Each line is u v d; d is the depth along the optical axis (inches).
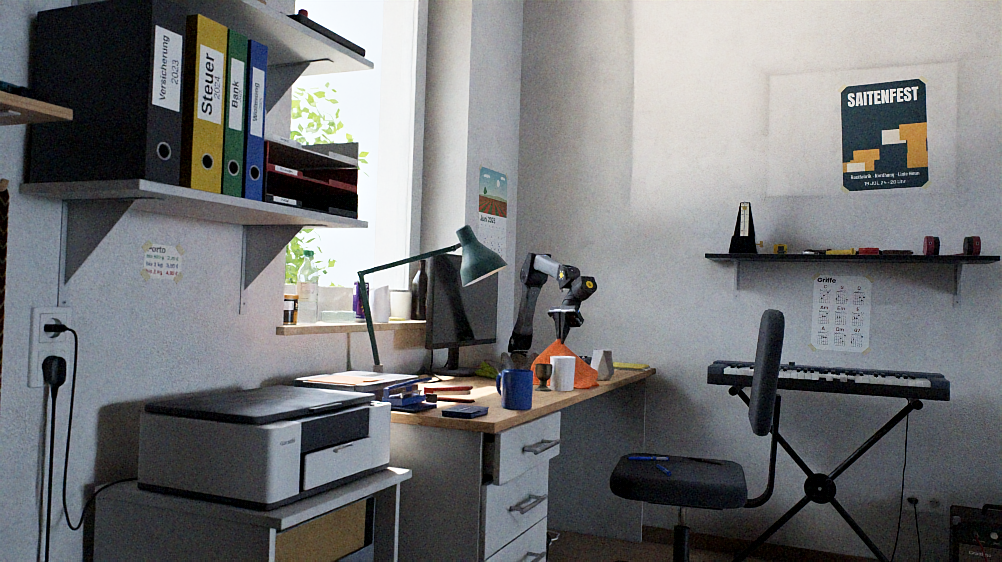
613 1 137.79
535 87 142.99
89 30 54.20
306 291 89.63
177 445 58.86
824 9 124.13
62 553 59.86
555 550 124.73
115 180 52.31
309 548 61.70
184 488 58.44
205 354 73.09
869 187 120.63
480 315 114.96
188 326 71.10
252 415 56.79
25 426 56.91
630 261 134.92
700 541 128.03
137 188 51.48
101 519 60.78
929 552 115.73
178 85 54.11
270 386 74.11
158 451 59.58
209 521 56.59
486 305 116.88
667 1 134.03
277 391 70.64
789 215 125.07
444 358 118.10
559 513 135.69
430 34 127.18
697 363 129.87
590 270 137.66
